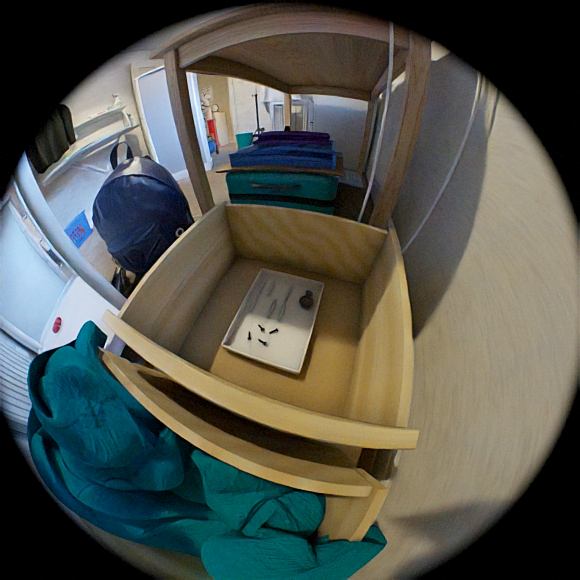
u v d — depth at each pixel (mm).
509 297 75
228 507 101
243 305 344
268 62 208
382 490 70
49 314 261
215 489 109
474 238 133
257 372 288
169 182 306
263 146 468
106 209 233
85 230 808
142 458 90
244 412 100
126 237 303
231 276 409
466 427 86
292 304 360
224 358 301
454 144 116
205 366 291
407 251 365
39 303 199
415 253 321
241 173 450
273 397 265
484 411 72
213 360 298
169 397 163
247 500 108
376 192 701
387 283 231
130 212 273
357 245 307
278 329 330
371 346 235
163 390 175
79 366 73
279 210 298
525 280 52
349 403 239
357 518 61
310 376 284
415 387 218
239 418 238
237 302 367
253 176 449
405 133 181
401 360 140
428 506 54
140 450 92
